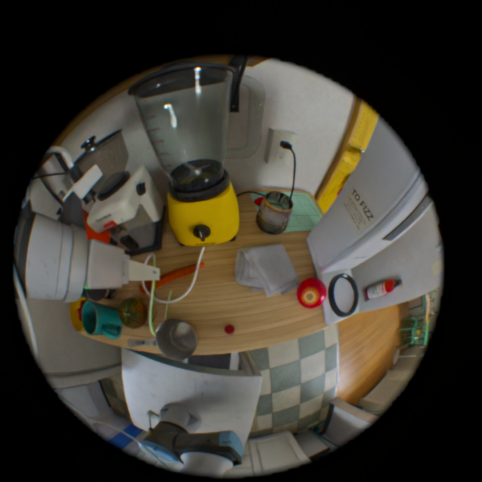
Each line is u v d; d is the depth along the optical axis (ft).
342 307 0.809
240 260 1.020
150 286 0.908
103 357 1.100
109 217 0.575
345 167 0.918
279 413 2.319
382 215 0.300
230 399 0.797
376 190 0.285
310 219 1.219
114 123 0.335
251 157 1.060
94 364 0.853
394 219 0.233
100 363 0.978
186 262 1.063
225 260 1.065
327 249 0.804
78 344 0.741
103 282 0.256
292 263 1.050
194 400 0.784
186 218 0.805
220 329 0.880
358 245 0.508
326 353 3.075
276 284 0.936
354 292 0.833
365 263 2.149
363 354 2.740
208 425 0.643
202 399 0.793
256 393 0.816
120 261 0.328
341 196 0.554
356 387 2.099
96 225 0.576
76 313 0.768
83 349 0.791
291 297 0.951
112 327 0.722
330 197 1.469
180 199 0.702
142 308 0.818
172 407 0.675
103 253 0.257
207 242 1.020
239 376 0.897
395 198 0.186
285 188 1.470
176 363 1.014
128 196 0.578
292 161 1.074
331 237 0.742
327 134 0.628
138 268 0.489
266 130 0.753
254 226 1.181
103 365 1.015
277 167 1.172
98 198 0.537
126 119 0.368
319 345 3.218
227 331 0.824
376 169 0.223
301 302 0.844
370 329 3.105
